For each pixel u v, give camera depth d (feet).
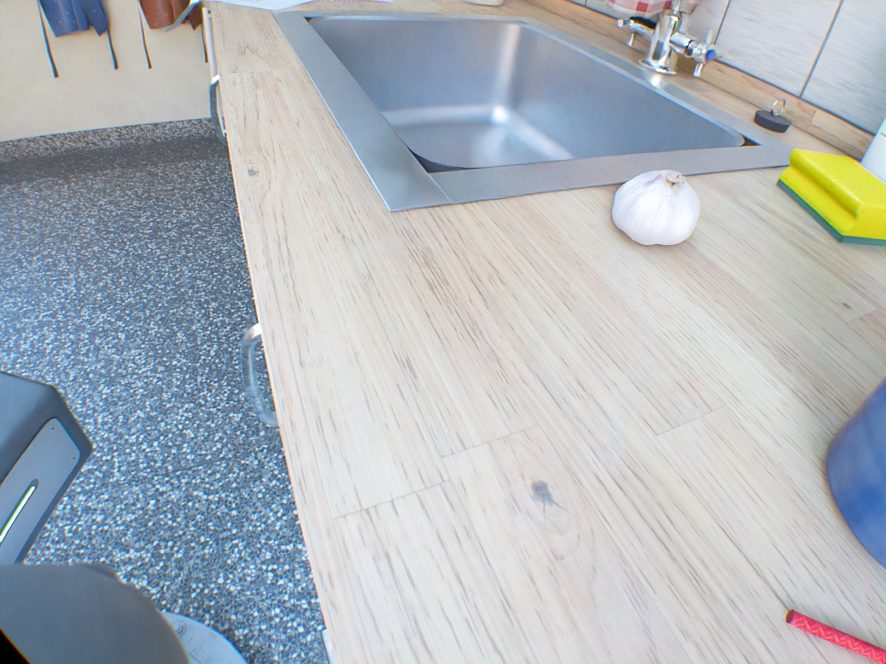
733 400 0.699
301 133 1.232
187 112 7.349
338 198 1.007
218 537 3.145
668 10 2.070
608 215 1.083
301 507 0.512
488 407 0.644
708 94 2.023
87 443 1.079
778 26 1.845
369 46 2.446
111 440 3.562
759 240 1.082
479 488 0.554
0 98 6.036
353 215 0.964
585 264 0.925
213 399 3.994
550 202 1.099
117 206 5.967
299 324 0.720
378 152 1.179
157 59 6.711
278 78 1.540
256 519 3.282
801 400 0.712
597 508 0.549
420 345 0.715
